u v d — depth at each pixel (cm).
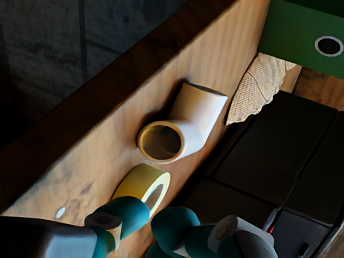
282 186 57.1
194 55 37.9
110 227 23.9
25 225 10.6
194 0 40.1
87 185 32.4
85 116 29.9
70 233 11.3
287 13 49.6
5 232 10.6
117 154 34.3
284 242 61.1
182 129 35.1
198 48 37.9
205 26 37.7
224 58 45.3
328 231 55.4
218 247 20.0
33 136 28.5
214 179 57.4
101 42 113.7
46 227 10.7
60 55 123.2
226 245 19.5
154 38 36.0
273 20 50.9
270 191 56.6
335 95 92.9
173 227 23.0
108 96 31.3
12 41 127.6
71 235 11.3
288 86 89.1
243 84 55.2
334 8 48.3
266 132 62.4
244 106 56.6
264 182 57.3
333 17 47.7
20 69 134.4
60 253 10.9
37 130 28.8
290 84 90.0
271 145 61.0
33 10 116.3
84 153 29.7
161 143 38.4
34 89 137.8
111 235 23.7
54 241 10.6
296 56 52.9
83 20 111.6
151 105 35.3
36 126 29.0
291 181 57.6
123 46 111.6
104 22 109.0
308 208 55.3
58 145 28.1
